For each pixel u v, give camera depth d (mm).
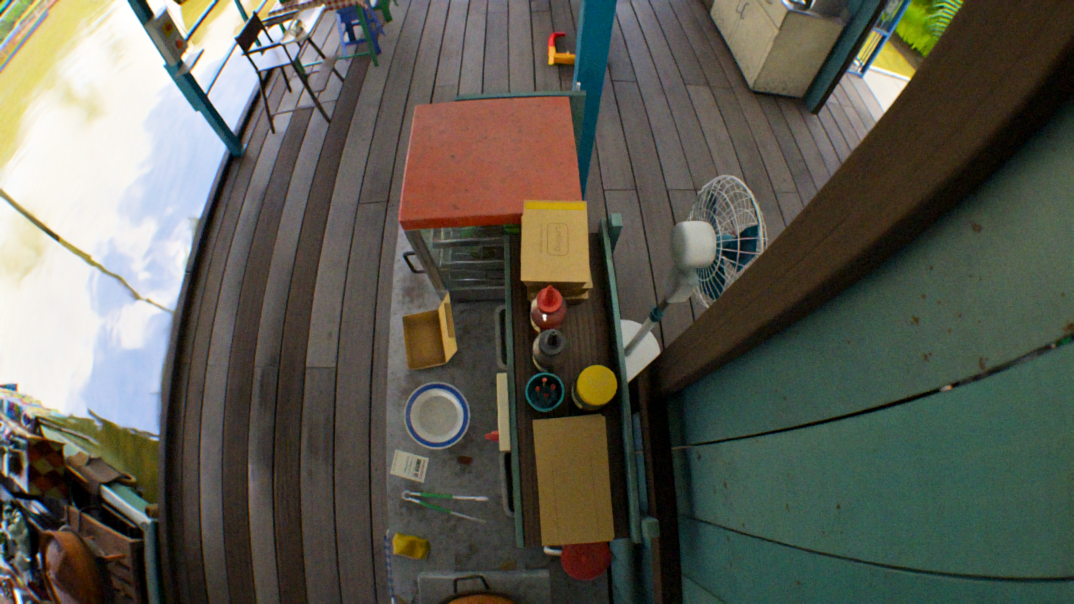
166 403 1822
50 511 1353
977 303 181
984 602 118
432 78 2872
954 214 198
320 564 1629
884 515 249
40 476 1219
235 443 1831
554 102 1036
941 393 210
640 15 3298
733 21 2895
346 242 2320
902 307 256
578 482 740
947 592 156
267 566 1585
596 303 912
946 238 207
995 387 161
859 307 309
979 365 177
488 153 963
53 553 801
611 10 934
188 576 1468
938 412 211
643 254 2342
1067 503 83
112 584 1040
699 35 3224
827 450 344
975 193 176
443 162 950
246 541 1622
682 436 777
